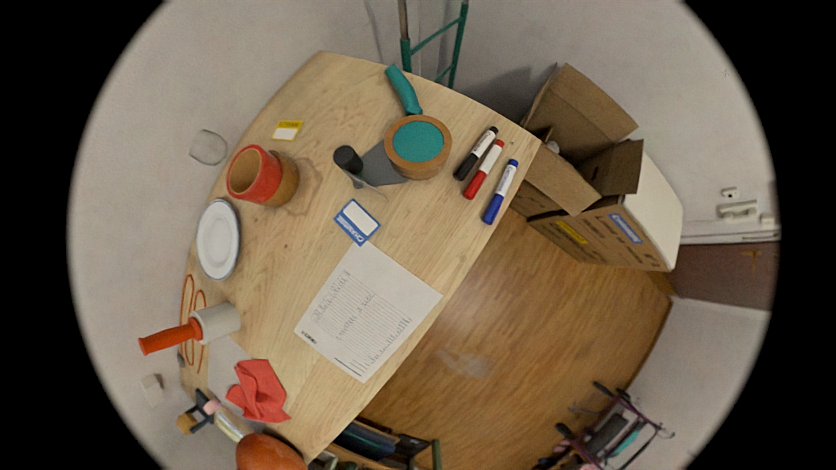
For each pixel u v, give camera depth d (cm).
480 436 103.0
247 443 20.7
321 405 30.8
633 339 105.9
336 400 30.9
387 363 31.5
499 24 42.1
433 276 32.3
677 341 76.2
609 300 108.1
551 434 101.7
